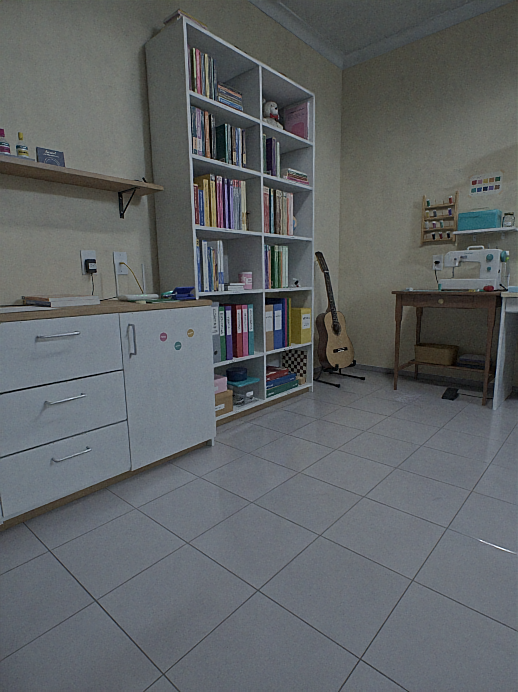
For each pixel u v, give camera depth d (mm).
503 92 2717
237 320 2366
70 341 1449
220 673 879
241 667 892
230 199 2236
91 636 975
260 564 1211
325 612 1034
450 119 2951
